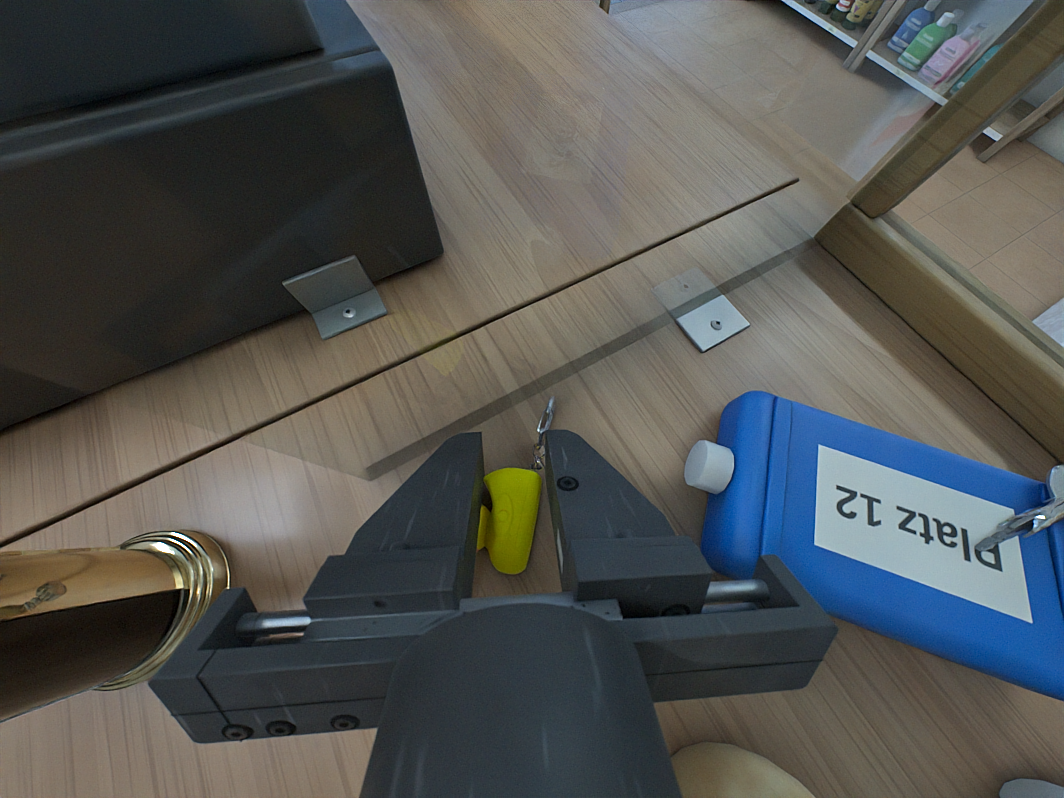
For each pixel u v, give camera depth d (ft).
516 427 0.622
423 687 0.196
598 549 0.301
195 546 0.502
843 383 0.684
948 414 0.669
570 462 0.455
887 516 0.486
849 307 0.755
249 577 0.517
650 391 0.659
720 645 0.260
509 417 0.628
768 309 0.743
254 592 0.511
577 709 0.177
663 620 0.265
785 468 0.501
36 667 0.326
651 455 0.613
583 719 0.174
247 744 0.448
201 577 0.481
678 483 0.597
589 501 0.387
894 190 0.665
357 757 0.448
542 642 0.203
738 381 0.676
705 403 0.655
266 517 0.549
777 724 0.479
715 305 0.729
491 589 0.525
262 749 0.447
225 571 0.512
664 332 0.710
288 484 0.569
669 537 0.315
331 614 0.267
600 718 0.178
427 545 0.330
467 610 0.275
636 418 0.638
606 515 0.368
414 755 0.169
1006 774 0.470
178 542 0.495
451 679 0.191
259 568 0.522
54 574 0.356
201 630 0.256
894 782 0.462
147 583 0.427
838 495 0.494
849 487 0.499
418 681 0.201
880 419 0.659
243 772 0.438
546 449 0.521
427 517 0.364
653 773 0.172
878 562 0.463
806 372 0.690
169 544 0.488
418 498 0.391
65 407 0.600
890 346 0.722
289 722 0.258
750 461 0.513
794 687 0.294
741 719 0.480
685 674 0.273
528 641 0.203
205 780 0.434
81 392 0.582
